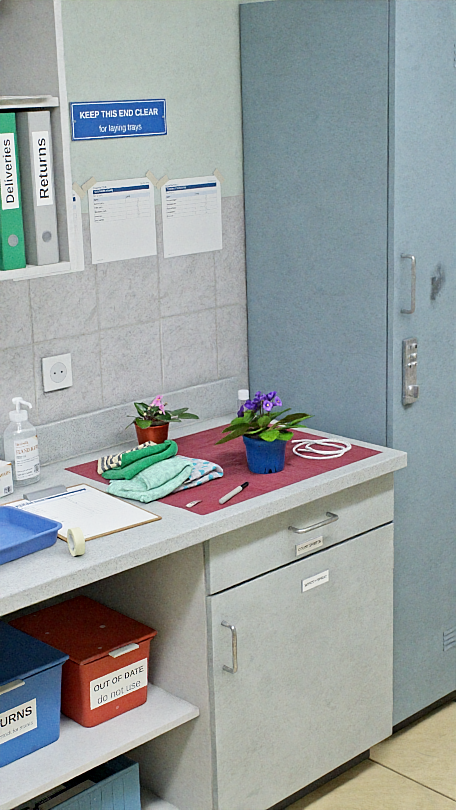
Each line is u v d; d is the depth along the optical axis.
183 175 3.165
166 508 2.646
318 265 3.169
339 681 3.023
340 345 3.168
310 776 3.005
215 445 3.094
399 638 3.272
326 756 3.037
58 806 2.618
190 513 2.610
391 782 3.187
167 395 3.222
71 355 3.010
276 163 3.207
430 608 3.351
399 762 3.278
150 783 2.966
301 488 2.749
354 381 3.157
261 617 2.778
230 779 2.797
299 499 2.739
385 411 3.100
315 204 3.135
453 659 3.475
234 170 3.287
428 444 3.215
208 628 2.680
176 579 2.725
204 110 3.178
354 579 2.995
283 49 3.110
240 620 2.730
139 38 2.993
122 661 2.694
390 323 3.034
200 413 3.316
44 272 2.542
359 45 2.929
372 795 3.131
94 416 3.061
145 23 2.998
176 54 3.082
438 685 3.443
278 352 3.342
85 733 2.662
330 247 3.126
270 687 2.842
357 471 2.868
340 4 2.947
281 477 2.827
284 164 3.187
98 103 2.934
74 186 2.928
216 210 3.263
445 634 3.420
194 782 2.830
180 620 2.745
